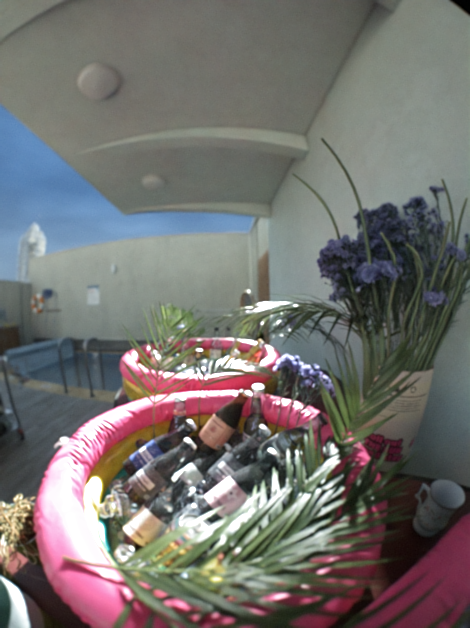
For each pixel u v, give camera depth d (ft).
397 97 1.043
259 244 12.775
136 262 15.501
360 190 2.638
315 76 2.031
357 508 0.452
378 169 2.054
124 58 1.507
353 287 1.454
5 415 3.196
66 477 0.607
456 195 0.968
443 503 0.470
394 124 1.367
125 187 6.611
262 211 8.741
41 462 3.072
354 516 0.446
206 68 2.106
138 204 8.236
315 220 4.586
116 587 0.207
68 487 0.561
